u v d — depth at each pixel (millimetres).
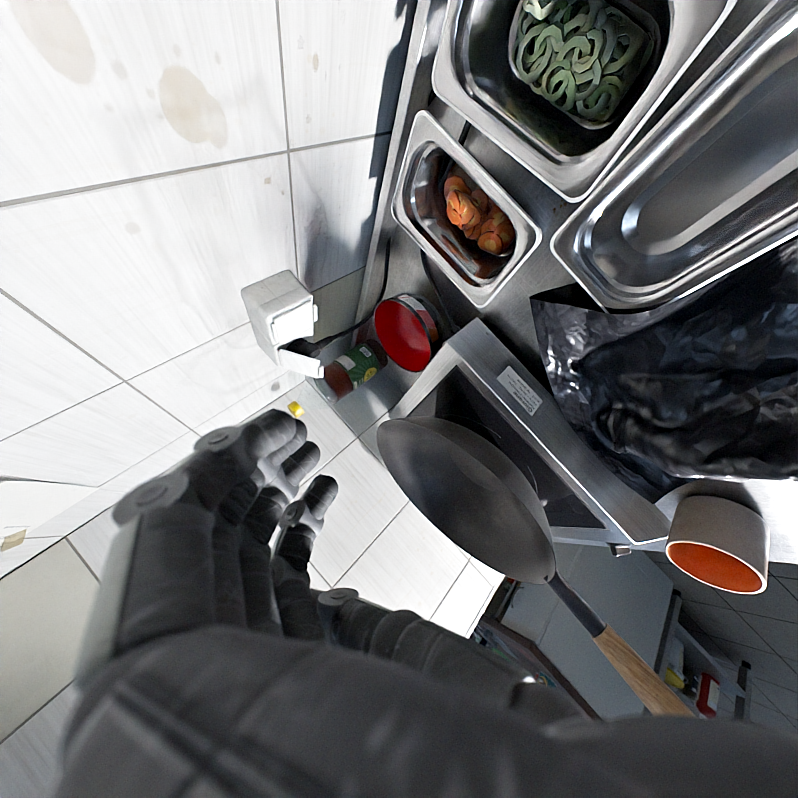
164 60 176
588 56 198
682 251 239
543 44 211
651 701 296
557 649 1327
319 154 293
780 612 1313
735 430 263
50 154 172
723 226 215
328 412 689
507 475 322
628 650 320
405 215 345
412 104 295
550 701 56
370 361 649
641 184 230
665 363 299
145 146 198
